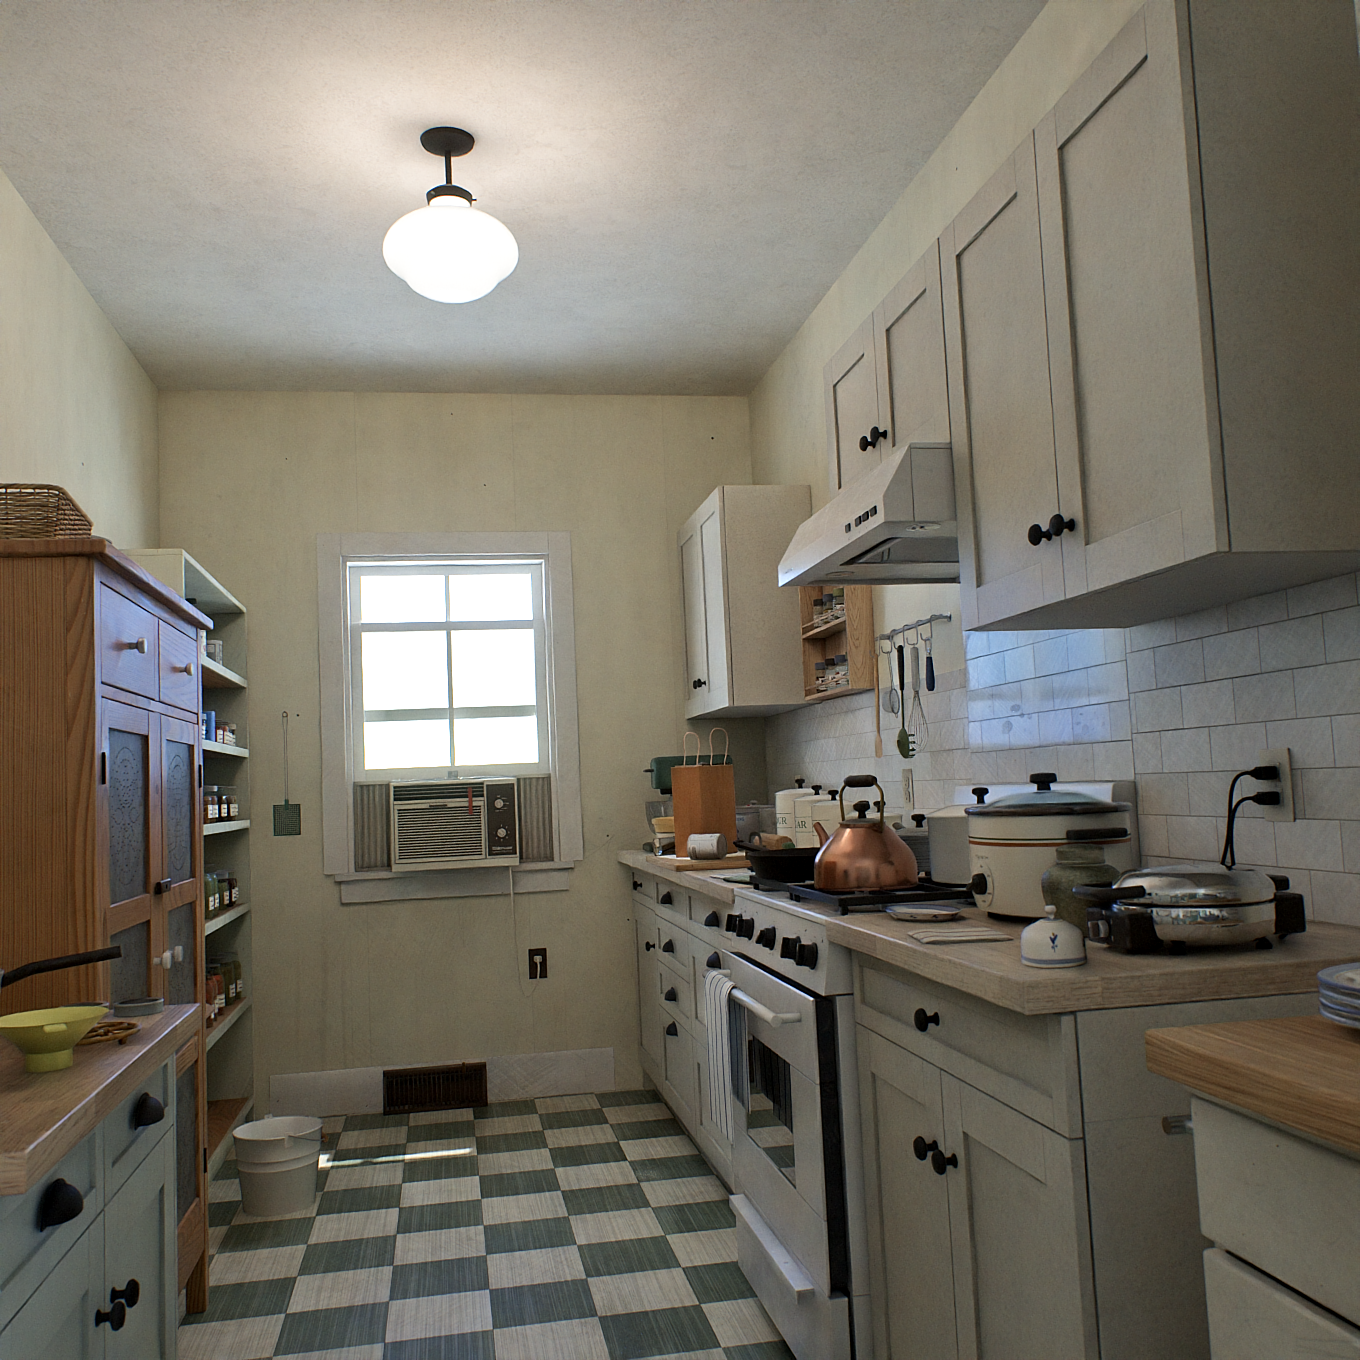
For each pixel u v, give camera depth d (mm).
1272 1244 1101
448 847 4843
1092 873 1845
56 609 2175
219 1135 4163
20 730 2148
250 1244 3415
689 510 5225
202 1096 3005
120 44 2685
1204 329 1624
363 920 4858
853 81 2949
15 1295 1317
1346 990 1115
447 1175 3947
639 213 3574
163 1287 1987
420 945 4887
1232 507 1607
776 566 4416
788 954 2452
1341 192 1675
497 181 3351
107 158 3149
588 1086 4939
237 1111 4477
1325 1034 1169
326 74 2826
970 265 2319
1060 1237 1528
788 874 2747
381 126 3053
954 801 3143
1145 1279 1499
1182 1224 1513
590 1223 3453
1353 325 1661
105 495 4069
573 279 4014
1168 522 1703
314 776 4872
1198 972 1544
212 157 3165
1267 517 1615
